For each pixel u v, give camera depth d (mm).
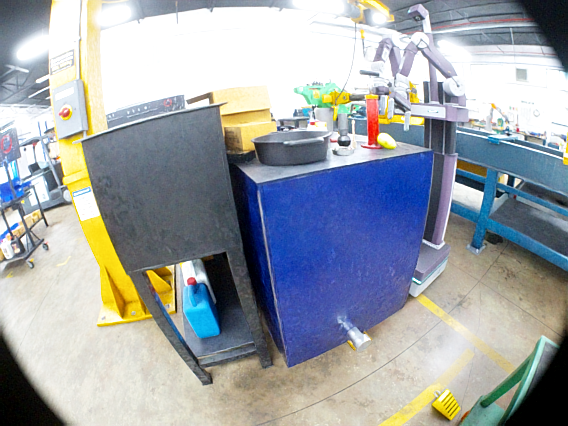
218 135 586
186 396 823
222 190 640
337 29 6048
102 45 3745
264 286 856
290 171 646
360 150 846
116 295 1308
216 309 1139
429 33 903
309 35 5904
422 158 799
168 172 564
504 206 1540
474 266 1417
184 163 575
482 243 1572
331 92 3728
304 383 909
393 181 766
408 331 1085
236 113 1249
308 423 698
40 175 3800
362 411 711
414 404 666
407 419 606
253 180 602
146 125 501
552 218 1147
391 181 762
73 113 855
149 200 565
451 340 927
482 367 687
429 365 837
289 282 727
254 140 798
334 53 6402
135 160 517
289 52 5909
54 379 654
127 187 528
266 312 1014
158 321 693
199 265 1205
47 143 3701
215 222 662
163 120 515
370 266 870
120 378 840
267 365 1011
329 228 715
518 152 1101
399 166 756
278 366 1020
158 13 3952
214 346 944
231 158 820
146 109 4021
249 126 917
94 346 1007
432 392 689
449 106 863
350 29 6192
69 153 976
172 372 954
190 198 611
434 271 1299
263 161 745
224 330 1041
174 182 579
